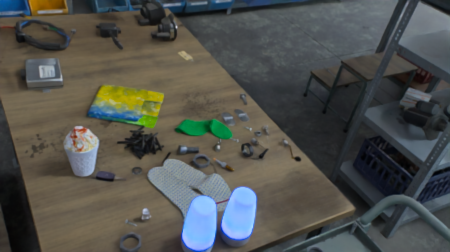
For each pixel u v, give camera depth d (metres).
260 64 3.525
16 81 1.542
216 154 1.386
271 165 1.383
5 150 2.366
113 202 1.175
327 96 3.276
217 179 1.276
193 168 1.315
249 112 1.599
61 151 1.301
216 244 1.114
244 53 3.636
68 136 1.160
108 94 1.540
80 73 1.639
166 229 1.129
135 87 1.620
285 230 1.184
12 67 1.605
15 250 1.917
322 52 3.852
